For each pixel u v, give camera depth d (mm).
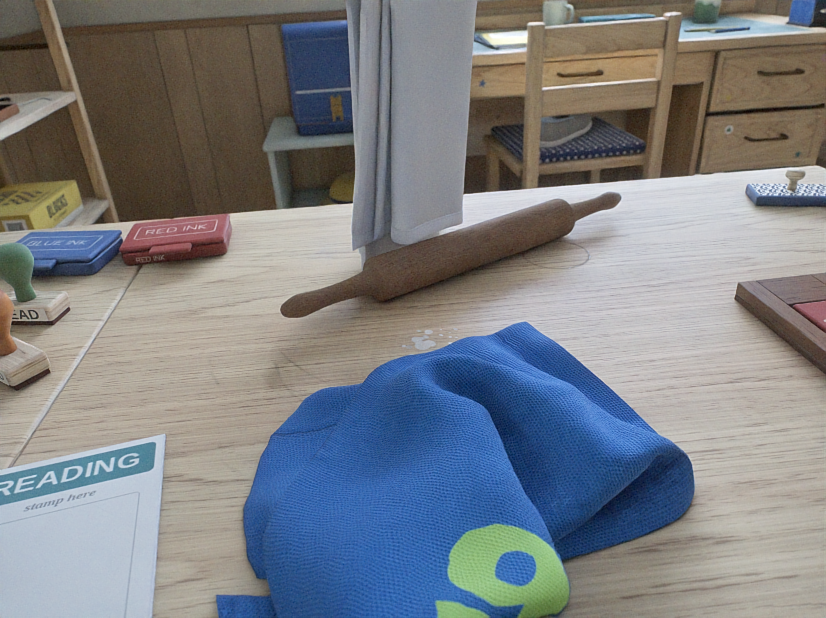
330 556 267
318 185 2415
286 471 352
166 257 614
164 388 434
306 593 259
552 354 427
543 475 324
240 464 365
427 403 350
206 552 312
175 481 356
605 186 745
